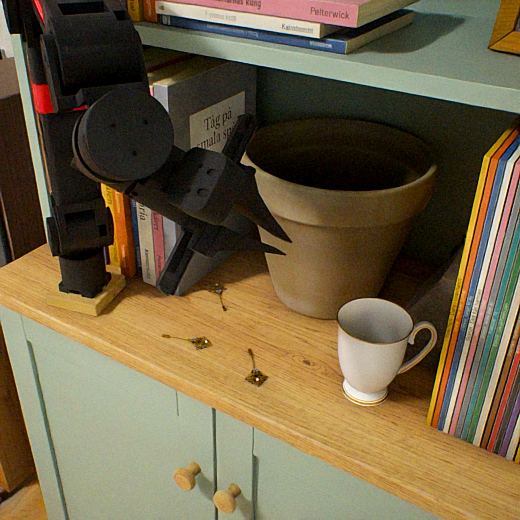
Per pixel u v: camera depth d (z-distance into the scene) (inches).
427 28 29.41
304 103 39.21
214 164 18.21
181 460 34.78
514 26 25.11
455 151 35.43
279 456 29.52
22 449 46.13
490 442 26.50
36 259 39.00
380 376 27.50
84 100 18.27
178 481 33.07
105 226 32.29
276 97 40.09
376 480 26.01
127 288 36.50
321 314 33.88
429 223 38.24
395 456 26.45
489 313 23.88
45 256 39.30
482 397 25.72
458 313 24.60
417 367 31.13
